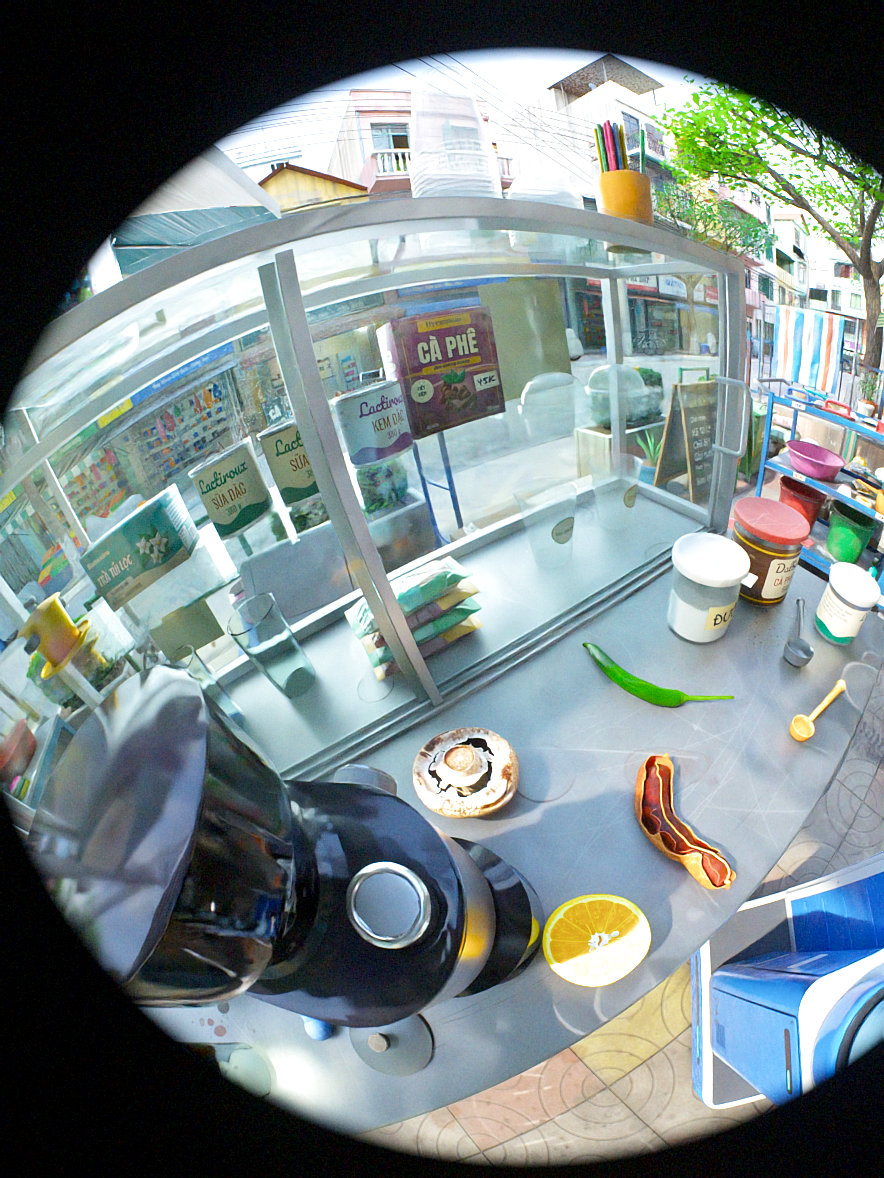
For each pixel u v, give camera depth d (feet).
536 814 0.995
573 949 0.595
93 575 0.668
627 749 1.118
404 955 0.298
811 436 9.177
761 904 1.918
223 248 0.295
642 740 1.133
